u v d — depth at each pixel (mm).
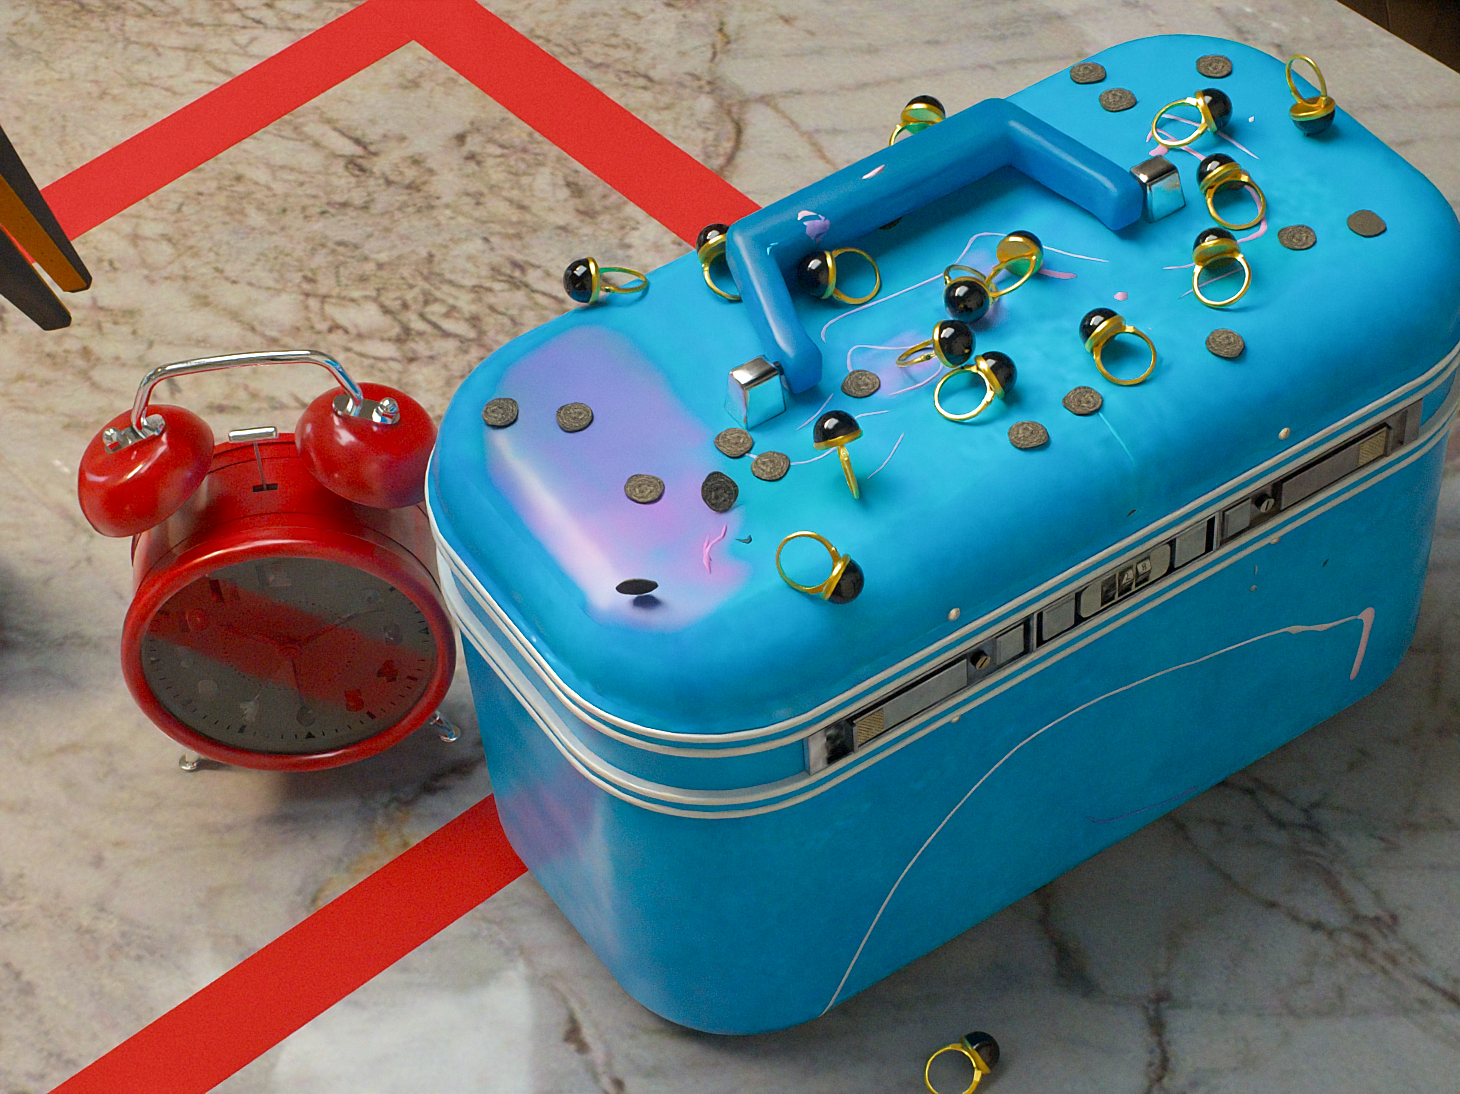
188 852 1258
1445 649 1289
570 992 1207
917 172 1125
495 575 1083
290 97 1539
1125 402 1084
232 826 1265
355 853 1254
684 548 1052
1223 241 1107
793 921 1127
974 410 1078
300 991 1214
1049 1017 1189
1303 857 1228
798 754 1066
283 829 1263
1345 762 1256
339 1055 1195
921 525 1056
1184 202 1140
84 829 1268
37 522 1374
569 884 1179
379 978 1216
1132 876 1227
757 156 1496
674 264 1141
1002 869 1182
